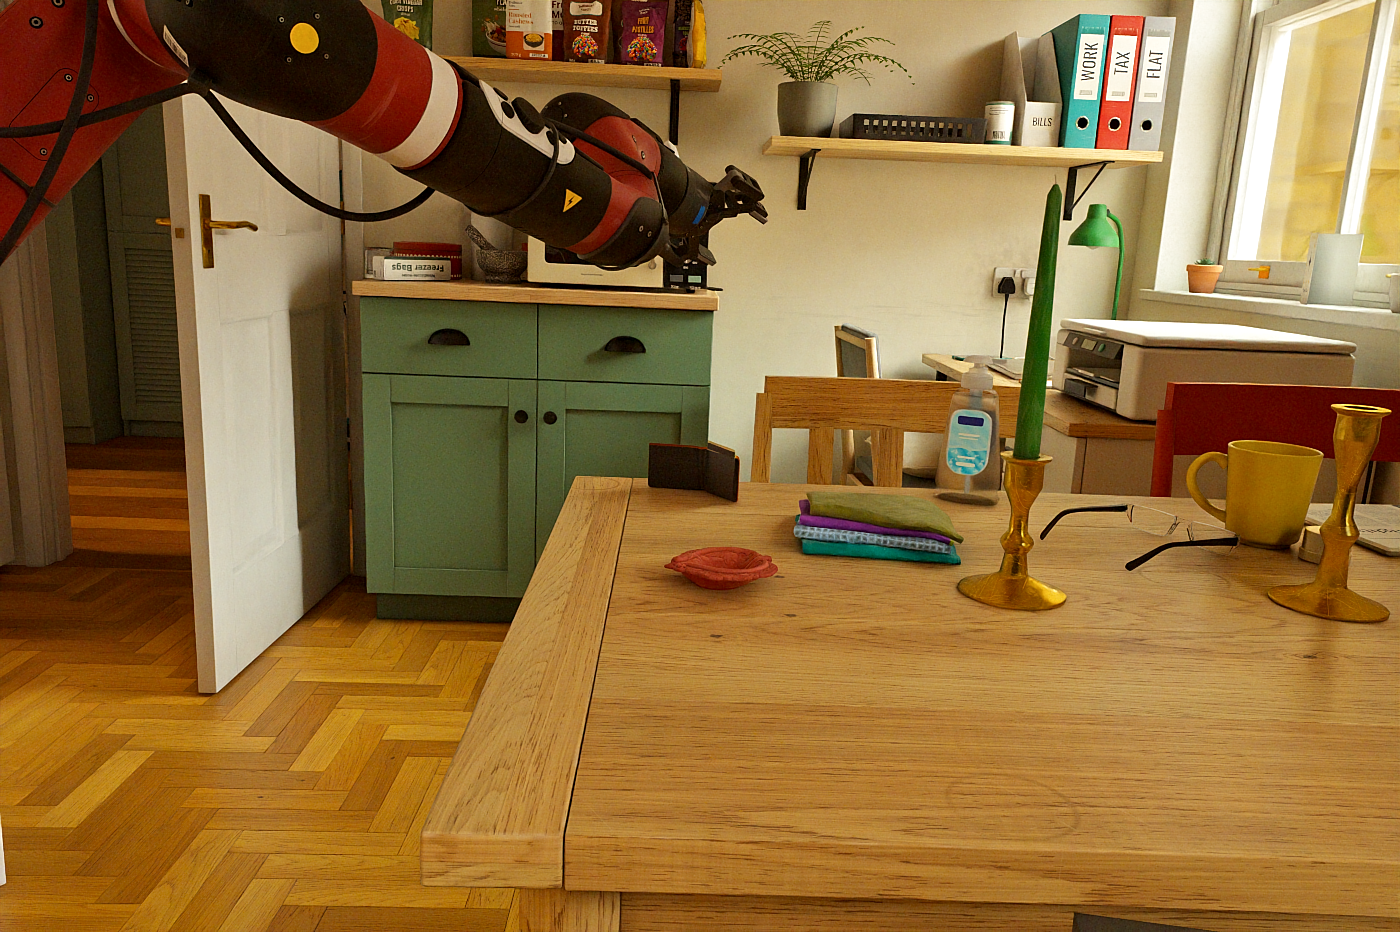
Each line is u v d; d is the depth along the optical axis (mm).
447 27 2944
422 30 2732
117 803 1950
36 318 3127
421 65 776
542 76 2840
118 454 4761
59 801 1951
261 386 2562
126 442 5021
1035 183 3063
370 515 2784
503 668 717
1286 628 865
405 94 766
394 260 2677
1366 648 829
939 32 2973
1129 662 777
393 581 2823
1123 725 672
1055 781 597
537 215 911
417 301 2673
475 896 1716
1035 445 886
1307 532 1064
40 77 760
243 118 2413
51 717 2271
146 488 4192
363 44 729
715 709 668
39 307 3124
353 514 3212
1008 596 891
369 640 2751
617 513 1130
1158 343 1928
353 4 729
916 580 946
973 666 756
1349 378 1948
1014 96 2866
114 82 798
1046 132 2786
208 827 1884
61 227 4722
